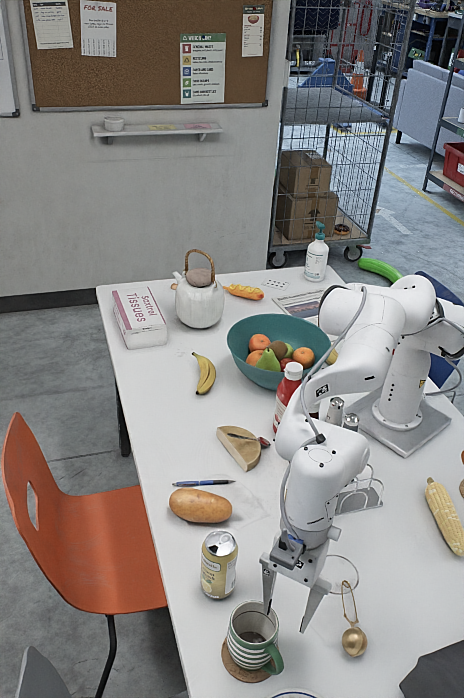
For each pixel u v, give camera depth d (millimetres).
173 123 2986
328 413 1555
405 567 1241
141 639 1857
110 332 1872
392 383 1510
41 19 2583
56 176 2969
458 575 1232
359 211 4694
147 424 1546
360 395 1684
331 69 7219
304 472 858
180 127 2940
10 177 2912
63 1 2569
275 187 3469
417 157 5863
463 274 3927
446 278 3870
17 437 1462
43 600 1944
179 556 1235
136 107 2880
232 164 3185
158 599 1479
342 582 1196
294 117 3280
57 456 2454
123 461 2450
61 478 2361
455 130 4647
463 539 1260
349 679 1052
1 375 2854
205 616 1132
